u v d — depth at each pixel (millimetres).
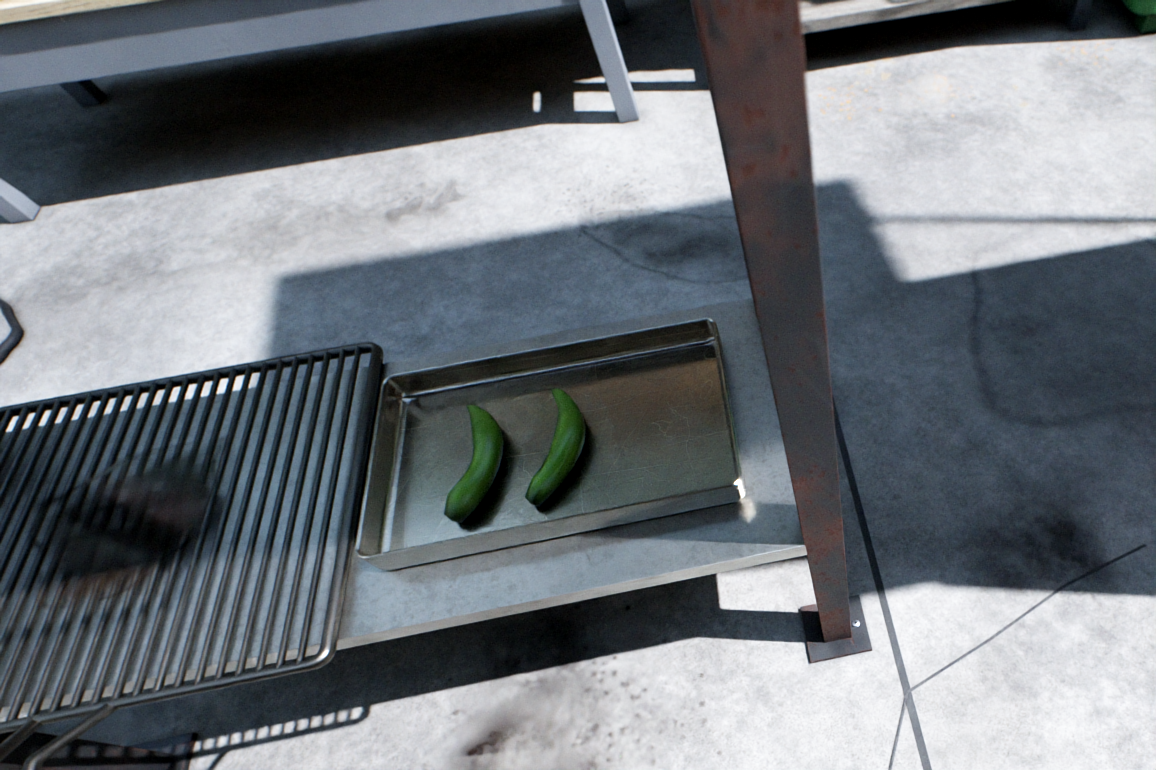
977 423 771
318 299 926
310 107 1163
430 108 1143
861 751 604
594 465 488
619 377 528
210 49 908
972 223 936
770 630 663
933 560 691
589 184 1021
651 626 671
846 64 1146
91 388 866
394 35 1269
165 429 529
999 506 718
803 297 259
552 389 518
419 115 1134
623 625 673
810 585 684
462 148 1082
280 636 438
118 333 913
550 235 968
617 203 995
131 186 1076
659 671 648
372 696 650
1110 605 658
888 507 724
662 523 466
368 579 456
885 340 839
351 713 643
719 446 491
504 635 674
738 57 181
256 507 489
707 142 1058
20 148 1145
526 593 445
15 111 1203
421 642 675
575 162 1049
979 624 656
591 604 686
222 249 988
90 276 973
